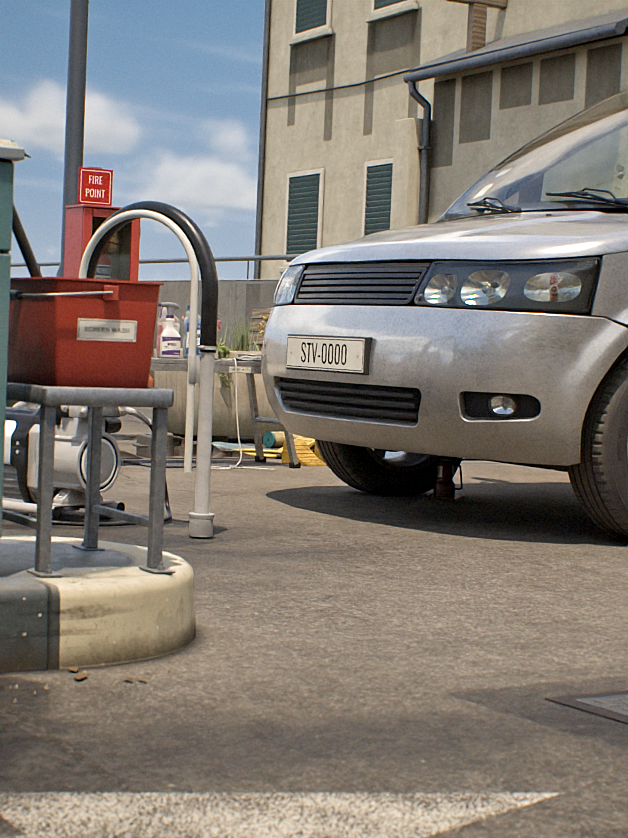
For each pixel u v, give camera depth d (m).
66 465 5.527
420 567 4.850
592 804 2.402
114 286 3.363
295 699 3.014
